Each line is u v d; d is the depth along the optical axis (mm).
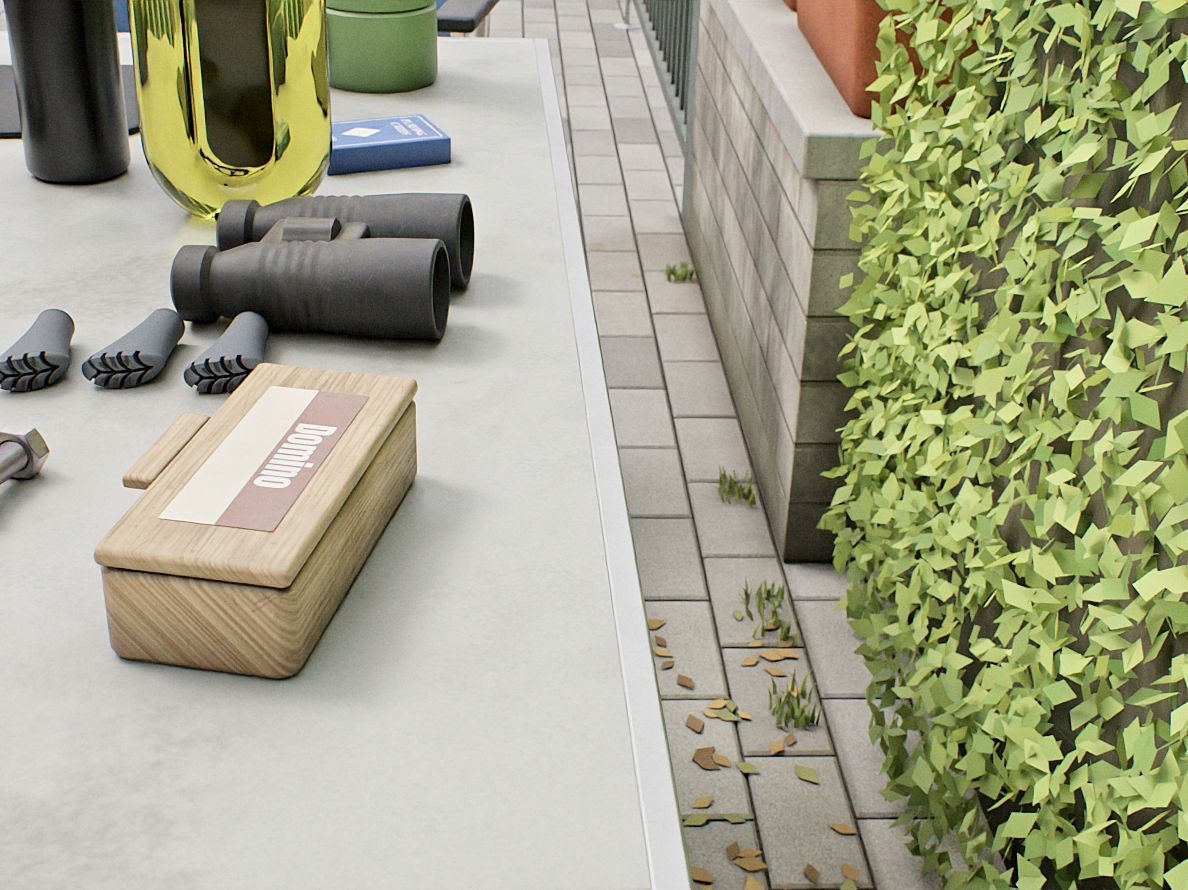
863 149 1701
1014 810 1510
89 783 538
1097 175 1252
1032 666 1276
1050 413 1310
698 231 2914
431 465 746
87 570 656
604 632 627
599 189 3333
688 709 1747
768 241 2138
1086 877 1227
